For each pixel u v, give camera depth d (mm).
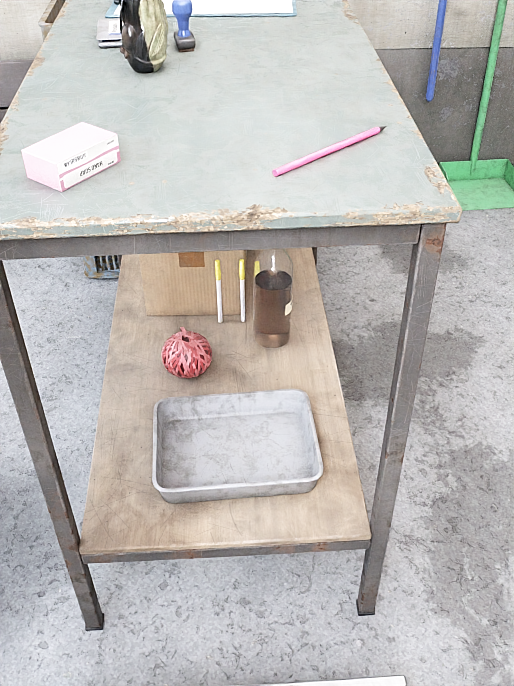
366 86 948
